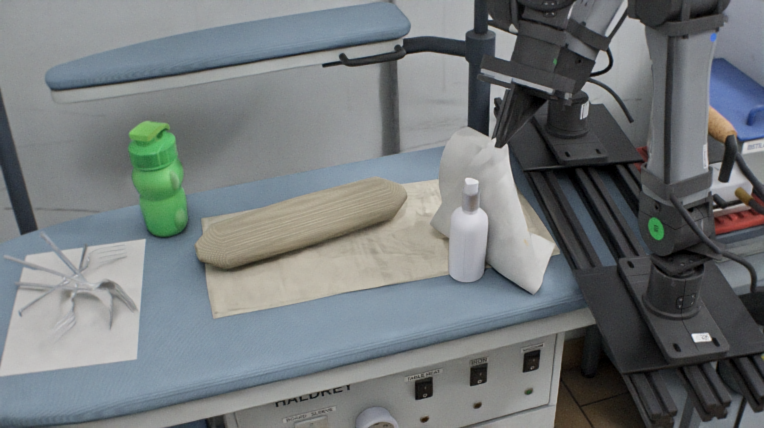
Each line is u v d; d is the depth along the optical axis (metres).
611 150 1.354
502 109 1.087
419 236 1.235
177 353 1.049
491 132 1.846
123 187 1.629
